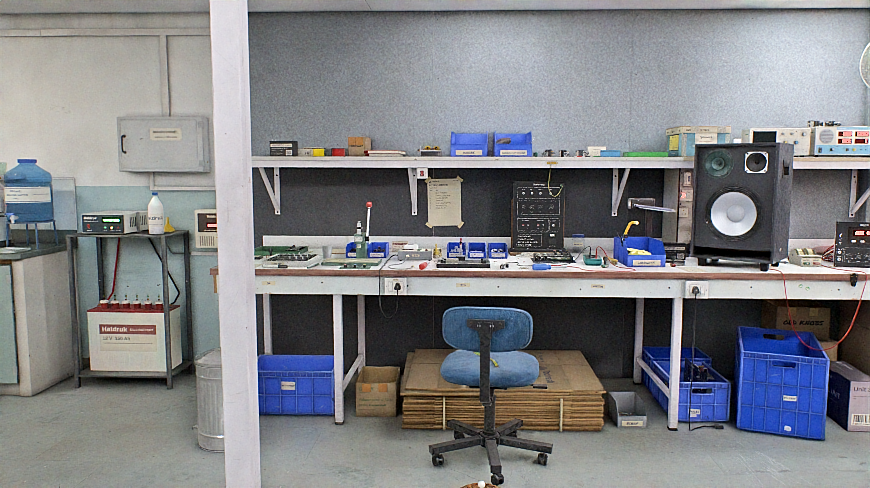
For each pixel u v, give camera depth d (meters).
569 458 3.120
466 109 4.178
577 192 4.205
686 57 4.091
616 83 4.124
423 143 4.212
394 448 3.227
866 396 3.418
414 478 2.916
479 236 4.260
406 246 3.964
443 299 4.313
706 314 4.254
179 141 4.161
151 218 4.017
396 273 3.394
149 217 4.023
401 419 3.600
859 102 4.077
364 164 3.867
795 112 4.099
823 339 3.923
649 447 3.245
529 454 3.163
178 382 4.210
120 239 4.358
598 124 4.155
